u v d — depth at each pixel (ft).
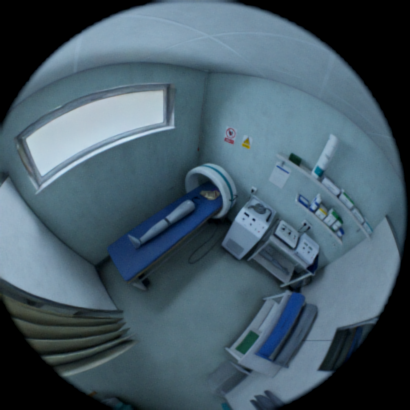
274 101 2.842
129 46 0.757
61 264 2.354
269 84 2.488
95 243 4.766
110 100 2.393
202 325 4.365
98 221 4.412
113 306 3.879
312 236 4.313
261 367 1.678
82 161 2.669
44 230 2.160
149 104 3.461
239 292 5.477
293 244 4.082
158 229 4.755
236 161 5.638
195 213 5.781
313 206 3.358
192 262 6.458
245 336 3.581
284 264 5.800
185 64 2.475
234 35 0.558
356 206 2.115
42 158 1.651
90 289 3.211
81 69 0.802
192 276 5.968
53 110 1.131
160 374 2.330
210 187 7.039
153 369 2.486
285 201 4.793
